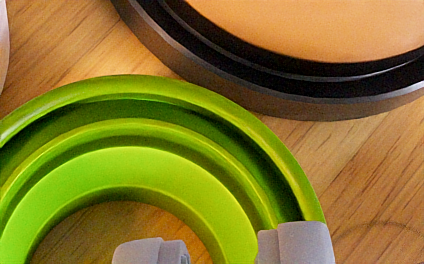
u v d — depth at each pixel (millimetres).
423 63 366
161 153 314
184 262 147
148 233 348
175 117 302
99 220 346
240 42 343
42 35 364
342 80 363
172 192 327
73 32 367
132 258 146
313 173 365
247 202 300
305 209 290
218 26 342
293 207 308
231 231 319
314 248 142
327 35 324
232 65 353
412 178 370
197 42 354
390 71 368
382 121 376
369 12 311
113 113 298
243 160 299
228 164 295
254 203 295
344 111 360
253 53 346
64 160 301
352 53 337
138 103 308
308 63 344
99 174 319
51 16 367
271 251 143
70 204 329
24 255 313
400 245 361
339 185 365
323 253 141
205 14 340
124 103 307
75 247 342
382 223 363
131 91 294
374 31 323
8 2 366
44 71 360
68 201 323
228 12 329
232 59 359
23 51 361
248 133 295
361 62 347
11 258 305
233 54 358
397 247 361
